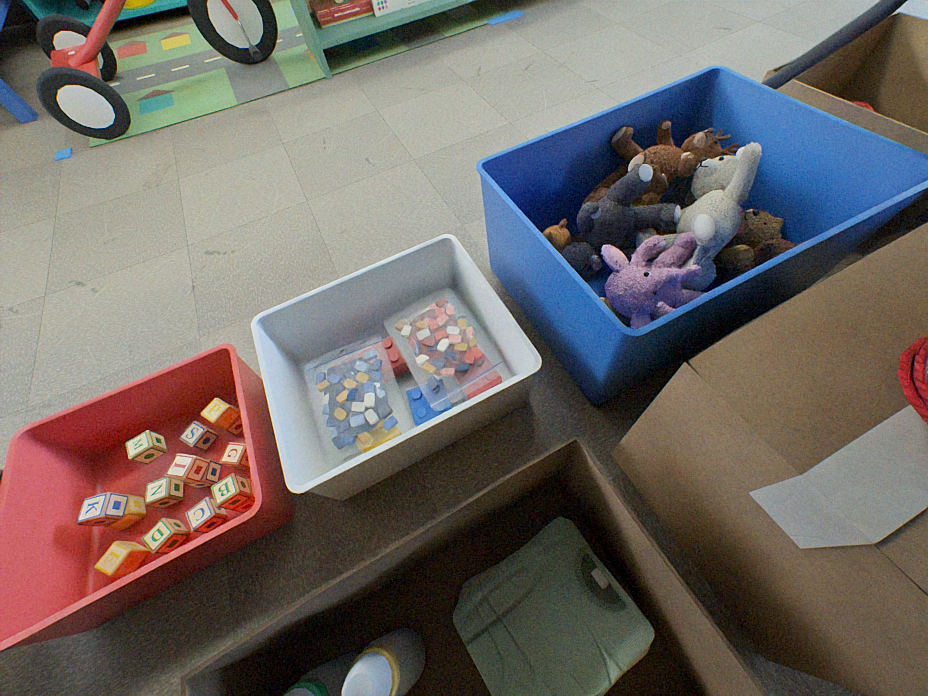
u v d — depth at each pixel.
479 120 1.126
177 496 0.603
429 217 0.922
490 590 0.452
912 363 0.311
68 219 1.038
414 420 0.612
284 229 0.947
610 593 0.427
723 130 0.742
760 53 1.167
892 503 0.273
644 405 0.633
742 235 0.678
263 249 0.916
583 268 0.644
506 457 0.609
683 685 0.452
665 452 0.446
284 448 0.503
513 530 0.550
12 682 0.520
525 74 1.243
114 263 0.934
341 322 0.716
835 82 0.888
